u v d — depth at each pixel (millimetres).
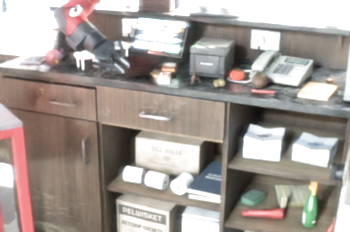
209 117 2022
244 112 2236
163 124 2104
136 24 2398
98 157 2275
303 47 2340
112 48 1840
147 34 2369
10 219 2826
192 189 2259
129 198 2440
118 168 2443
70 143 2300
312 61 2173
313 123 2447
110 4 2637
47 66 2296
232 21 2295
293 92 1993
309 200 2132
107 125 2285
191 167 2407
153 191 2317
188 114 2050
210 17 2327
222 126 2015
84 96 2196
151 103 2093
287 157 2161
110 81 2122
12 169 2477
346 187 683
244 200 2336
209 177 2364
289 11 2238
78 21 1866
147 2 2454
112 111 2170
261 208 2303
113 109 2165
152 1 2442
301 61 2177
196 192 2255
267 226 2167
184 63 2361
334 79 2131
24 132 2376
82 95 2198
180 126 2079
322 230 2135
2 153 3164
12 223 2794
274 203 2344
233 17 2316
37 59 2347
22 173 1753
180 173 2436
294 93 1982
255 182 2532
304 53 2347
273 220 2210
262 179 2561
